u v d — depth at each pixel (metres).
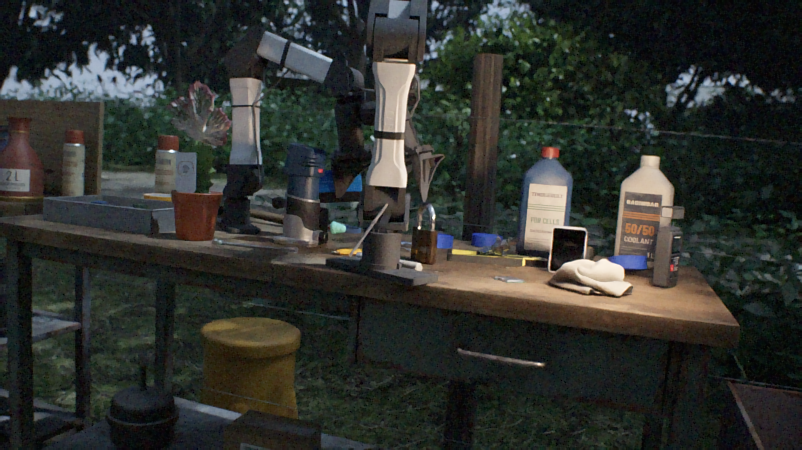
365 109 1.390
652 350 0.943
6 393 2.162
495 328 1.022
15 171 1.730
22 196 1.748
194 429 1.719
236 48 1.449
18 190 1.739
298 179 1.326
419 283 1.004
